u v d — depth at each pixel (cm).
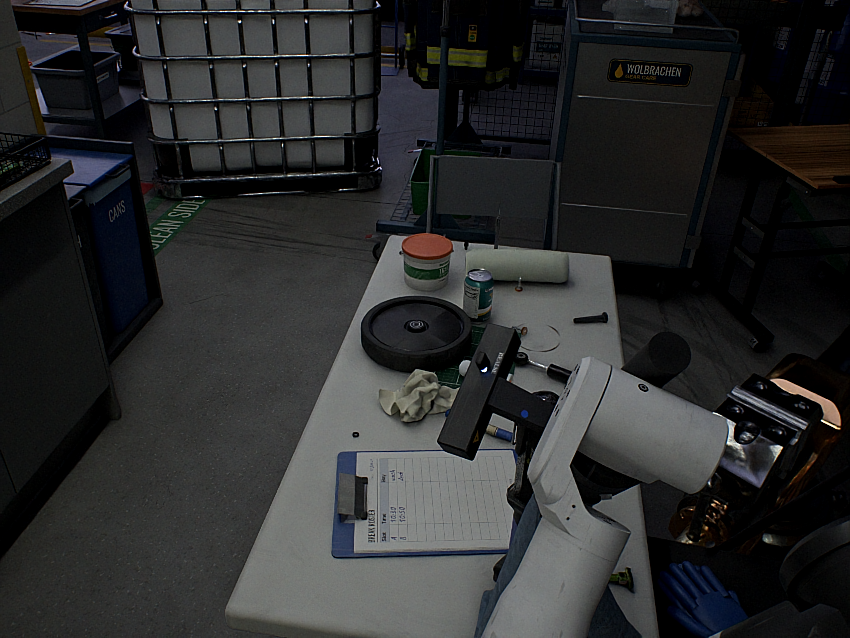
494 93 591.4
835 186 250.1
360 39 373.4
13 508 206.3
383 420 137.9
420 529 115.6
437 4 326.0
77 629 180.7
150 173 426.9
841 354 221.8
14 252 185.6
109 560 198.2
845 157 273.1
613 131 282.9
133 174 275.2
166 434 240.8
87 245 251.0
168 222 373.2
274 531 114.9
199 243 355.1
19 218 186.1
